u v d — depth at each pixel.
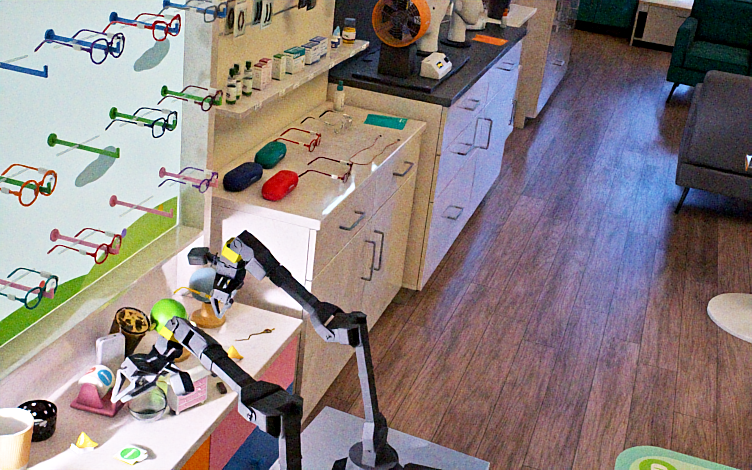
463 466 2.497
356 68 3.860
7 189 1.744
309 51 3.174
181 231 2.654
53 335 2.095
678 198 5.602
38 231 2.067
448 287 4.199
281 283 2.242
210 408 2.294
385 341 3.712
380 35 3.705
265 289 2.818
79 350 2.342
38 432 2.087
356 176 3.032
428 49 4.133
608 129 6.741
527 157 5.964
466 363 3.634
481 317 3.983
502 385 3.522
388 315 3.905
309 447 2.494
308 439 2.524
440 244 4.118
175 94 2.437
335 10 3.623
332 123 3.498
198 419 2.249
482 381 3.531
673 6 9.246
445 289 4.178
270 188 2.753
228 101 2.690
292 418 1.875
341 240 2.960
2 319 2.014
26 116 1.938
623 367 3.745
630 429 3.359
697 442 3.334
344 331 2.203
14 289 2.031
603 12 9.808
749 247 5.037
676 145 6.580
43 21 1.921
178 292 2.781
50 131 2.027
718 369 3.819
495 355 3.714
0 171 1.899
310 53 3.175
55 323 2.141
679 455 3.249
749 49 7.750
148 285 2.611
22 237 2.017
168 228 2.645
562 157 6.045
